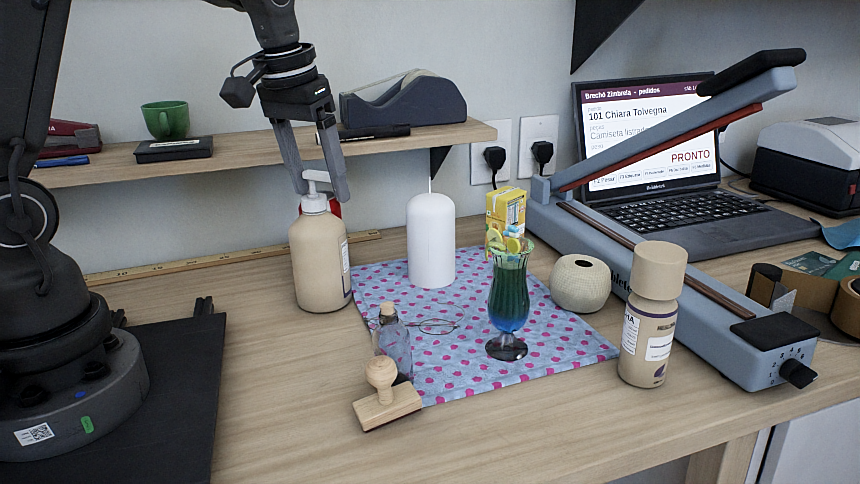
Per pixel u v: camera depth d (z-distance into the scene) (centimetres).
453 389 60.2
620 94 104.8
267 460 52.0
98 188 84.3
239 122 87.7
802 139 106.2
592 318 73.6
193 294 81.2
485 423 56.0
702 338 63.4
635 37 106.6
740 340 58.7
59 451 49.2
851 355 65.3
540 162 105.9
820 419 63.1
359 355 66.9
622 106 105.1
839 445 67.0
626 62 108.0
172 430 52.0
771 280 72.6
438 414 57.3
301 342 69.6
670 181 110.1
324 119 62.9
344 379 62.8
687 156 110.9
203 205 90.6
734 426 56.8
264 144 80.0
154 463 48.3
